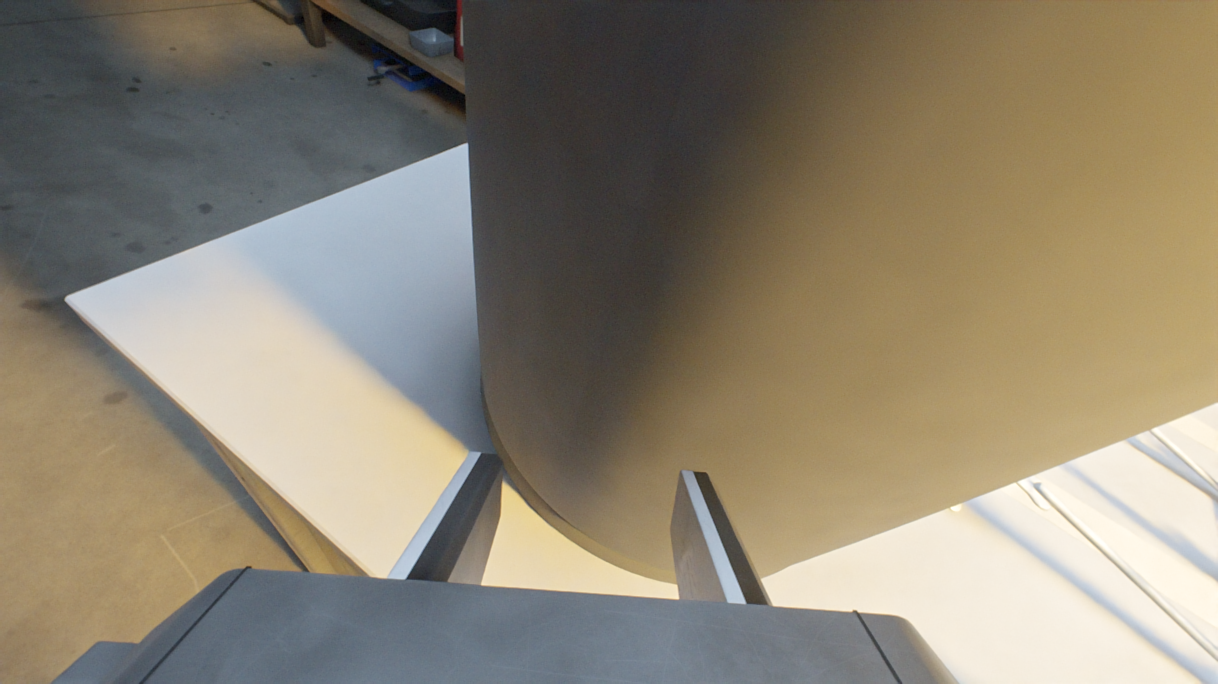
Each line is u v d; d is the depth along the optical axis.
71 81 1.434
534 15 0.089
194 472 0.878
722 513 0.109
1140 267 0.066
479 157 0.139
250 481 0.378
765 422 0.114
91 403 0.905
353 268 0.314
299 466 0.231
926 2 0.054
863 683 0.056
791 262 0.082
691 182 0.083
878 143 0.065
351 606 0.058
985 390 0.090
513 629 0.058
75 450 0.852
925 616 0.266
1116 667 0.277
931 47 0.056
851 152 0.067
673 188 0.086
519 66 0.100
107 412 0.903
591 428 0.156
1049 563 0.311
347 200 0.353
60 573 0.745
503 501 0.245
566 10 0.083
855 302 0.083
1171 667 0.286
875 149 0.066
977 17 0.053
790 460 0.123
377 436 0.250
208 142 1.423
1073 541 0.328
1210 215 0.059
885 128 0.064
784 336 0.094
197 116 1.482
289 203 1.354
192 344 0.255
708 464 0.137
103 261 1.094
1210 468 0.422
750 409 0.113
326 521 0.219
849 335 0.088
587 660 0.055
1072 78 0.053
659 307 0.105
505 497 0.247
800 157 0.071
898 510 0.143
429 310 0.309
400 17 1.760
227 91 1.597
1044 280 0.070
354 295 0.301
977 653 0.260
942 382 0.090
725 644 0.059
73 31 1.584
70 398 0.901
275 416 0.242
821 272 0.081
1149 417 0.099
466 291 0.327
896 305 0.080
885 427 0.104
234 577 0.060
